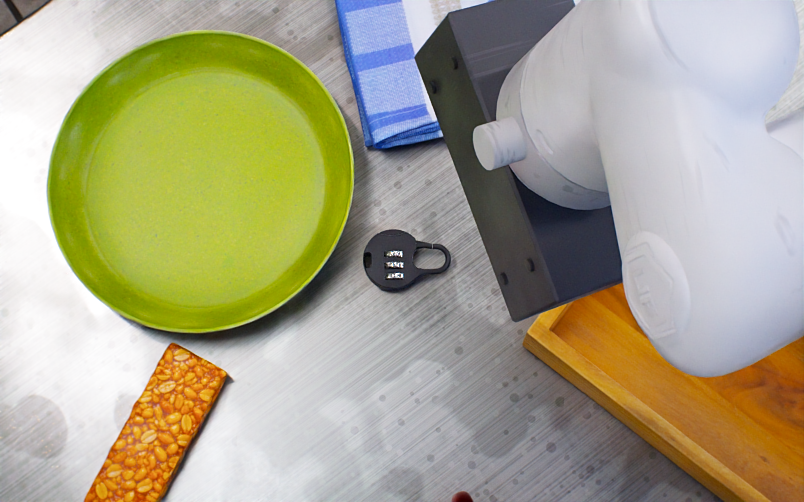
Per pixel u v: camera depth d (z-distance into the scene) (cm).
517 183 55.0
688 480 79.5
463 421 80.6
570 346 76.7
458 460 80.0
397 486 79.5
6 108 86.5
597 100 44.6
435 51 58.4
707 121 41.5
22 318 82.5
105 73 84.1
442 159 85.3
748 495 74.1
